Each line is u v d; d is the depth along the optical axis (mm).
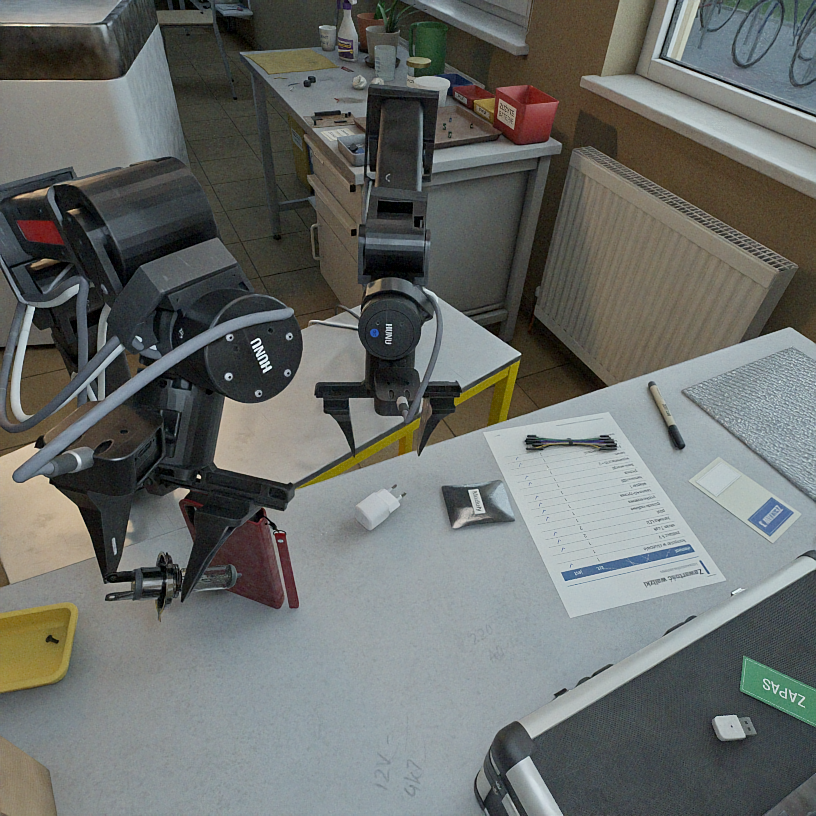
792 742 439
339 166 1541
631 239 1616
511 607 666
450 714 581
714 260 1397
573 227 1820
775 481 820
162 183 327
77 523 773
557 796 407
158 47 1973
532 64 1932
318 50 2281
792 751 435
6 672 589
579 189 1755
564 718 443
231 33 5439
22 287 493
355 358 1043
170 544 705
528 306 2327
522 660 623
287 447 885
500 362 1054
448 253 1843
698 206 1510
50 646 609
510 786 432
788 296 1359
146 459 316
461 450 835
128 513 420
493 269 1973
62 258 420
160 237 328
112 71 1528
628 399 930
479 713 583
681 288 1511
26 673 589
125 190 316
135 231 317
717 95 1511
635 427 885
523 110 1574
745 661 482
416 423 970
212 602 654
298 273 2518
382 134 670
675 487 804
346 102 1847
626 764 424
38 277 504
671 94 1591
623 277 1691
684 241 1459
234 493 389
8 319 1968
